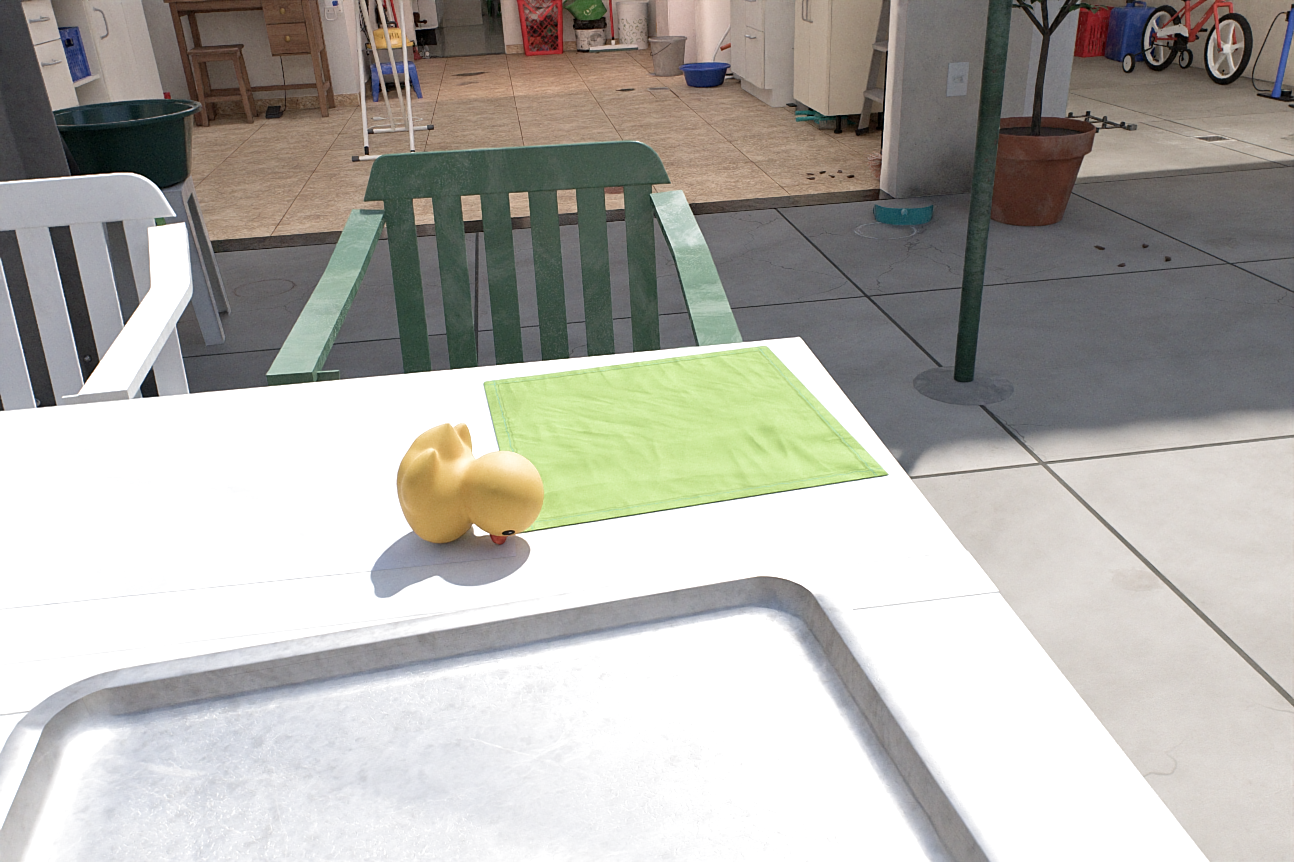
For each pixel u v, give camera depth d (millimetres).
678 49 7718
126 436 848
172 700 535
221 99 6584
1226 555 1876
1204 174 4393
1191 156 4699
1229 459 2191
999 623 579
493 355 2902
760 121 5967
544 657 565
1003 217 3848
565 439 806
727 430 808
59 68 4555
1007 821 455
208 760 506
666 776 483
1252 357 2661
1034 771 480
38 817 471
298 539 692
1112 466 2185
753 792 472
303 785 488
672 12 8016
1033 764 484
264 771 497
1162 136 5111
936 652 559
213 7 6416
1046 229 3769
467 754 502
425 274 3608
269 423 858
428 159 1512
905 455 2269
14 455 825
